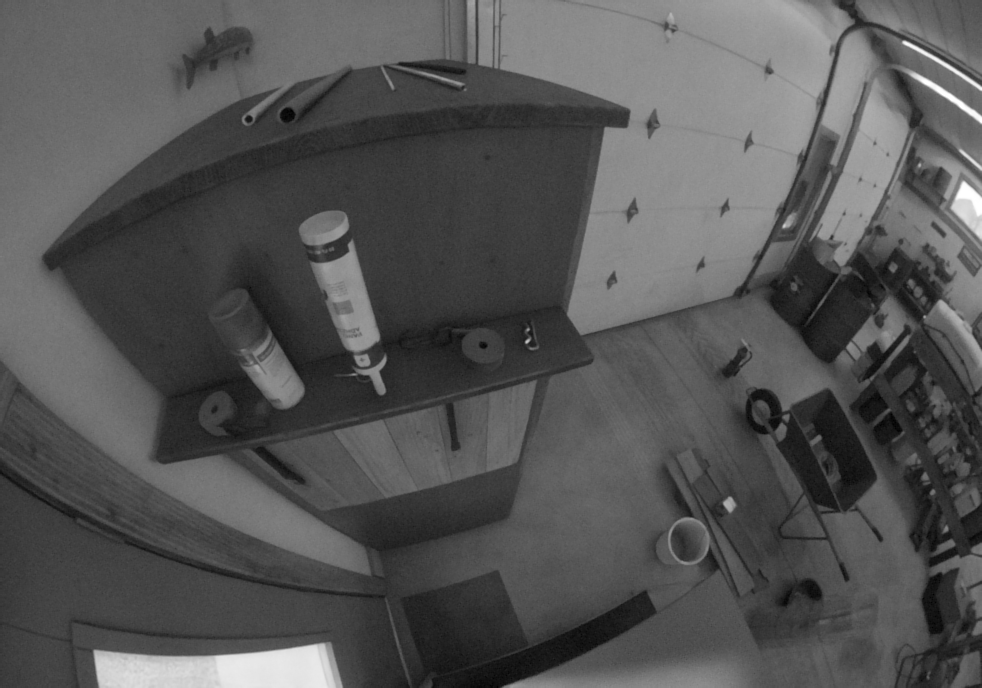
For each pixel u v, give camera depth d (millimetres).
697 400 2500
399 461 909
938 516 1109
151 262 324
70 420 255
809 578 1335
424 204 422
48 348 230
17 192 144
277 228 375
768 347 2870
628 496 2035
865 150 2078
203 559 448
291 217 372
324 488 917
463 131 363
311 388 522
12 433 136
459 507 1472
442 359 562
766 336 2973
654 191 1986
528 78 530
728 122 1661
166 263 336
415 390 523
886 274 3902
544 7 1034
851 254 4016
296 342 518
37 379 202
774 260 3242
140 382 446
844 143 2012
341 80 694
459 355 568
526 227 496
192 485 526
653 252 2426
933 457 1201
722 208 2263
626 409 2474
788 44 1169
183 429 456
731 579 1484
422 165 381
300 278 439
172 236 317
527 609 1604
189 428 459
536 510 2008
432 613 1587
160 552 358
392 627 1519
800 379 2586
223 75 813
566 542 1864
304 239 290
